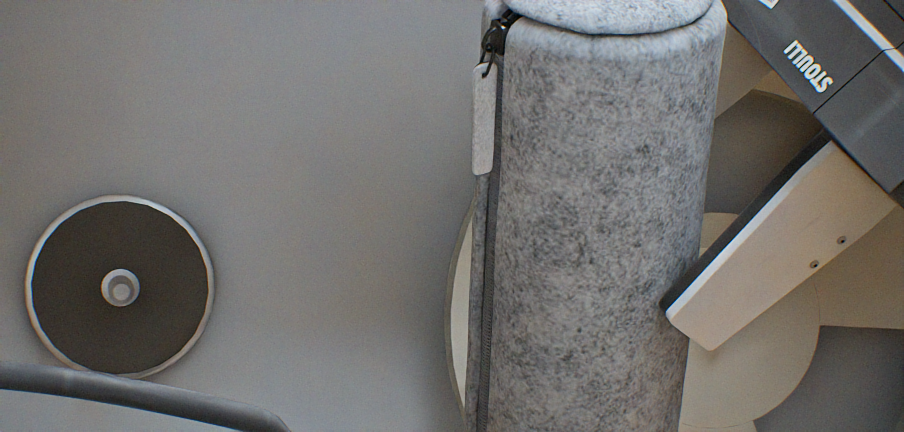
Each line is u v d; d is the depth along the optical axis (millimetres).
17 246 618
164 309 620
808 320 645
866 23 463
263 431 416
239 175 630
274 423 416
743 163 660
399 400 642
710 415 640
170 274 620
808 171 468
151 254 619
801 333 645
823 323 646
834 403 668
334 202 636
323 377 637
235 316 631
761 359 643
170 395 412
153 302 620
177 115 626
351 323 638
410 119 639
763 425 664
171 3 624
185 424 629
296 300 634
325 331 636
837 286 646
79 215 615
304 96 633
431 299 642
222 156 629
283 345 634
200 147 627
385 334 640
